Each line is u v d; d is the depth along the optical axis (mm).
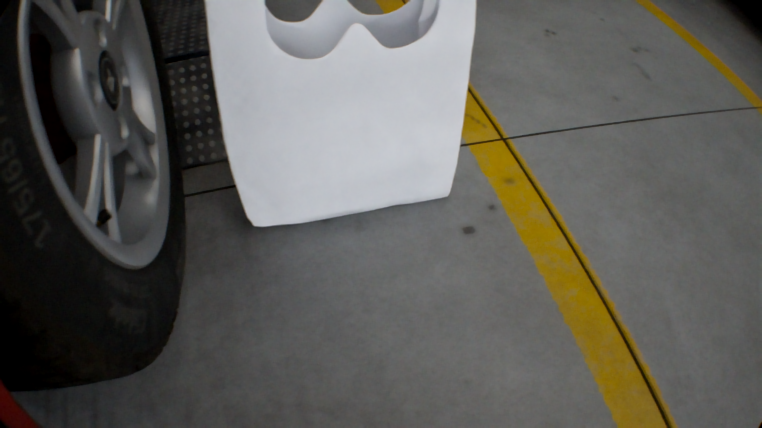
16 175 192
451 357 535
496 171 741
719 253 653
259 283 587
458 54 482
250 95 447
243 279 590
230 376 505
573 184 732
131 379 489
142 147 488
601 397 503
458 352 540
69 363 243
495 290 598
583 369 528
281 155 519
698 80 1021
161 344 429
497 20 1099
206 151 720
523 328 563
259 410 482
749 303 590
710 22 1344
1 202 179
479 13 1118
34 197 208
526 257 634
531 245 648
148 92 549
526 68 955
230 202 672
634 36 1135
